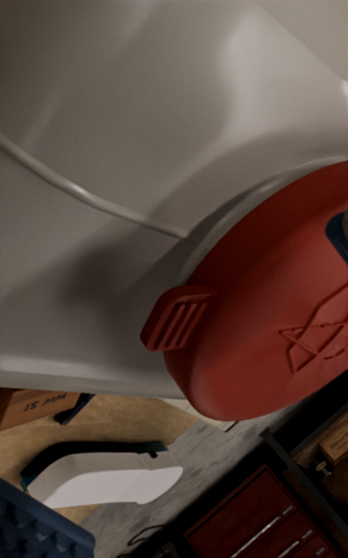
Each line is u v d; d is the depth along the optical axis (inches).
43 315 3.96
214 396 4.53
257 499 164.57
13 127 3.36
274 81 3.65
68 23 3.18
